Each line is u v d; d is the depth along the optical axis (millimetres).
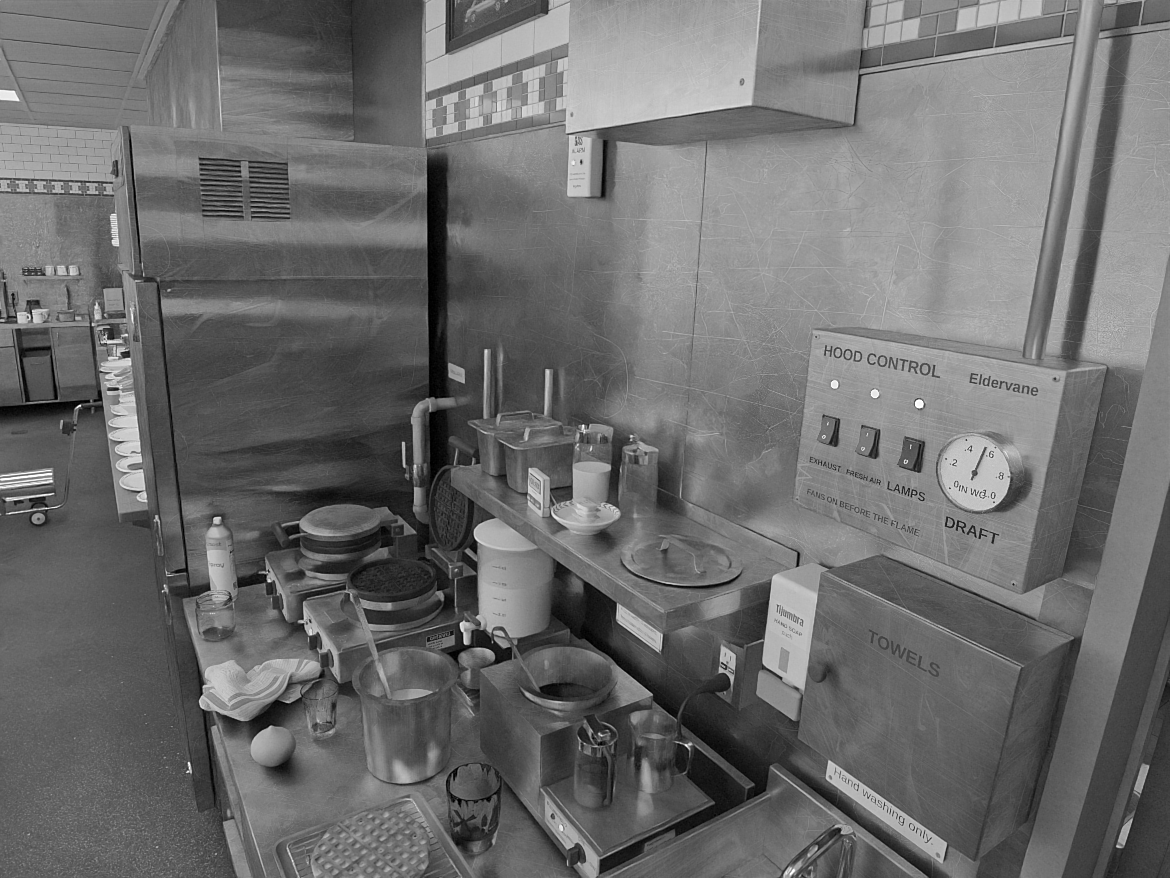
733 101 912
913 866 1019
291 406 2059
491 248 1896
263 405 2018
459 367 2131
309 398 2080
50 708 2873
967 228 879
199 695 2109
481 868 1178
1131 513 761
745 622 1204
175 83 3423
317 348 2060
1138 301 739
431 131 2126
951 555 846
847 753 962
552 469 1468
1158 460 735
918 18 897
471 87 1898
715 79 933
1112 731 820
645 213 1376
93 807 2393
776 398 1162
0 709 2845
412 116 2230
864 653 924
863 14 952
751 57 880
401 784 1353
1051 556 800
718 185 1214
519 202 1754
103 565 4105
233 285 1907
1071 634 826
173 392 1889
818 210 1056
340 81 2622
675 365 1353
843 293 1037
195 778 2158
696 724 1415
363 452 2204
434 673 1461
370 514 2013
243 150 1846
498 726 1353
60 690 2989
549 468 1463
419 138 2204
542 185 1662
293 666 1671
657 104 1029
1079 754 828
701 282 1273
